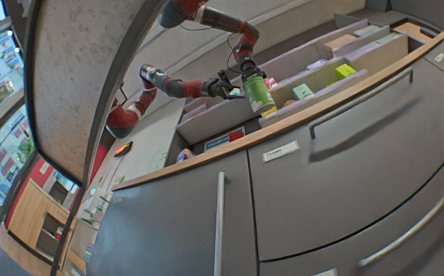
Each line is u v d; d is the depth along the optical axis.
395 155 0.172
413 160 0.139
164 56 2.279
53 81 0.314
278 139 0.368
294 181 0.273
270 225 0.236
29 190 1.017
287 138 0.355
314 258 0.156
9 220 0.548
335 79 0.858
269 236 0.222
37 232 0.832
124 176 1.696
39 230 0.879
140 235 0.350
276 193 0.276
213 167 0.416
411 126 0.171
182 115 1.448
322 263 0.143
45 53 0.264
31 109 0.366
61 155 0.516
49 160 0.544
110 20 0.246
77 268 0.814
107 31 0.258
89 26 0.246
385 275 0.063
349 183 0.206
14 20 1.086
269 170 0.322
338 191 0.210
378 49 0.635
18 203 0.763
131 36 0.245
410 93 0.203
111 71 0.282
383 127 0.220
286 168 0.303
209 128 1.256
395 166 0.162
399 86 0.235
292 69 1.246
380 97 0.261
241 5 1.852
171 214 0.363
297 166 0.292
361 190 0.184
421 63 0.202
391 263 0.070
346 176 0.218
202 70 2.403
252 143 0.398
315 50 1.135
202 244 0.266
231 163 0.394
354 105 0.262
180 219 0.339
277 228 0.226
